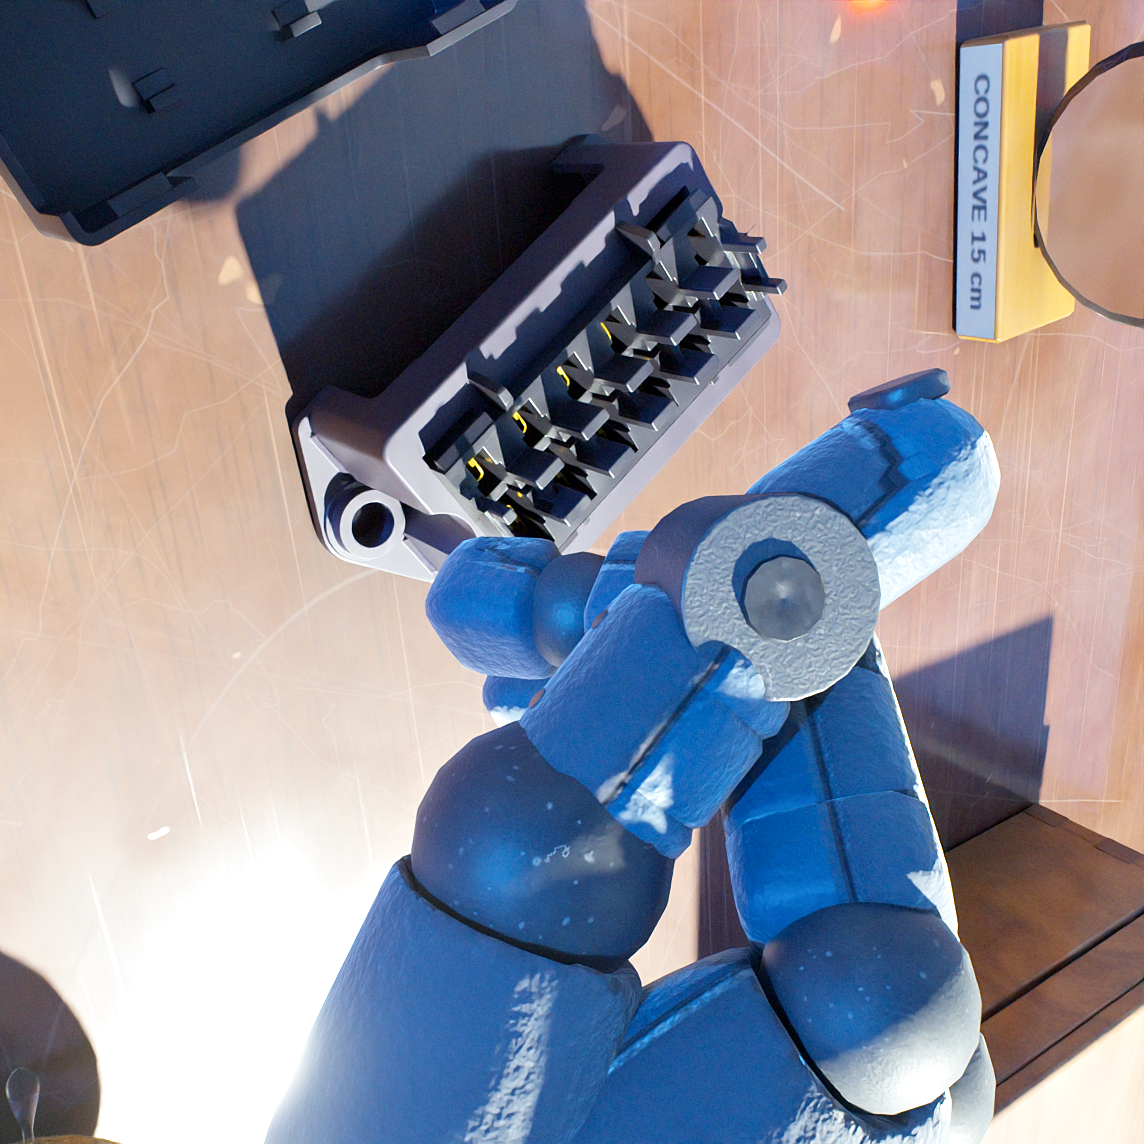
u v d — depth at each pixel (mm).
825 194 251
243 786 212
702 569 91
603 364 186
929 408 96
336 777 223
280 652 209
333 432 188
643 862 92
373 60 177
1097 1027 286
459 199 203
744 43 227
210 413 189
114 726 195
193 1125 228
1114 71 243
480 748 96
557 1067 87
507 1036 86
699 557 91
